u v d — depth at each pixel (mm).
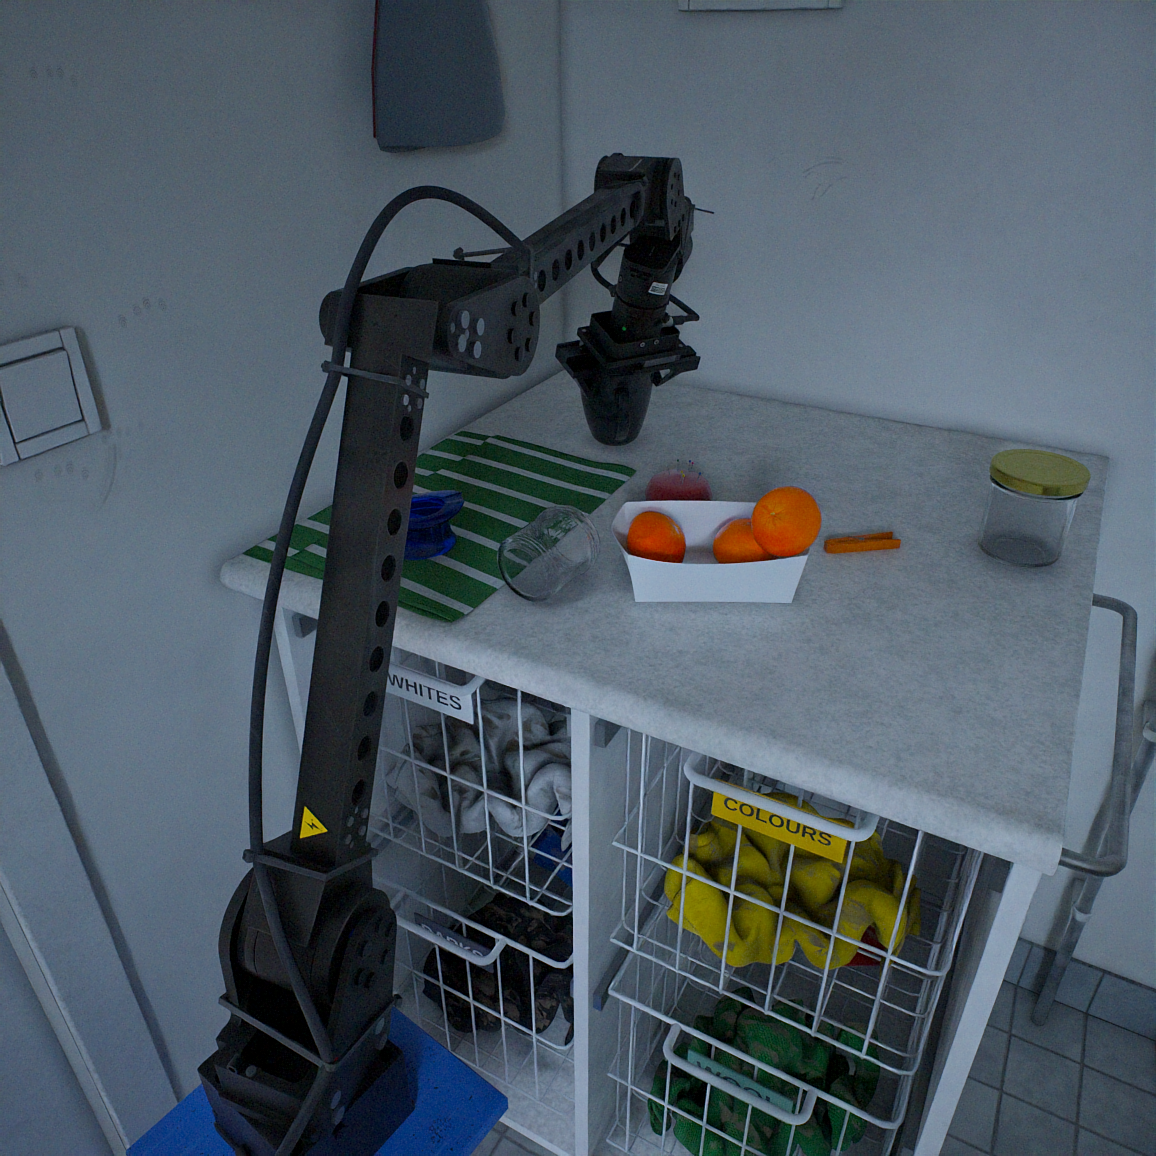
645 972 1150
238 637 914
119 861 850
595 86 1160
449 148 1017
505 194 1131
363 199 919
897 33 978
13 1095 857
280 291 854
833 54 1016
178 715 870
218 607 881
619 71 1138
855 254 1099
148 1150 589
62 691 754
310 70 823
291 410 903
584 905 892
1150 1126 1281
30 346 652
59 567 724
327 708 526
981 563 848
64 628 741
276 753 1008
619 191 745
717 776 1236
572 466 1034
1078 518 925
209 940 985
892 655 724
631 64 1127
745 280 1178
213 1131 599
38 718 740
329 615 522
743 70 1068
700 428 1141
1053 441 1085
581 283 1295
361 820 549
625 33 1114
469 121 960
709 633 751
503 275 567
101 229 687
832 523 918
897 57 988
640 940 1014
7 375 640
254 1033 550
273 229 829
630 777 907
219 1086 558
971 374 1096
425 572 834
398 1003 579
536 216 1204
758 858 939
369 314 504
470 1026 1217
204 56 727
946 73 973
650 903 1072
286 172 827
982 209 1013
